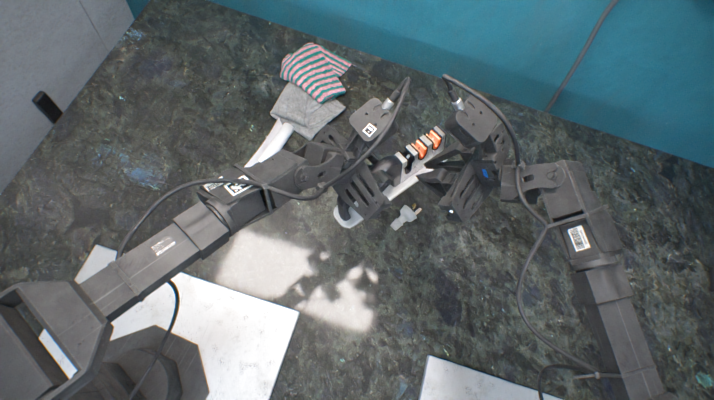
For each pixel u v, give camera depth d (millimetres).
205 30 1062
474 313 854
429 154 686
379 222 909
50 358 348
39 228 807
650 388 407
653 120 1485
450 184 547
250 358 751
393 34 1506
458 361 811
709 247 998
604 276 429
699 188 1067
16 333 333
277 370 749
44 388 317
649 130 1531
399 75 1087
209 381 727
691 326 907
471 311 855
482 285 881
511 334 847
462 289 872
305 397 749
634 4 1158
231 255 836
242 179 442
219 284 810
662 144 1570
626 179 1048
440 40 1465
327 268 851
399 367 792
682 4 1120
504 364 820
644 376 410
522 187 481
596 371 427
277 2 1541
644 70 1325
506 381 795
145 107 947
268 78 1027
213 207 426
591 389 823
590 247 437
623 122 1535
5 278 763
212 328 763
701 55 1226
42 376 320
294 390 751
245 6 1607
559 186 454
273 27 1097
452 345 822
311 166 484
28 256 784
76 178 858
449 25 1400
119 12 1171
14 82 927
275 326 779
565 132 1084
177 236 411
